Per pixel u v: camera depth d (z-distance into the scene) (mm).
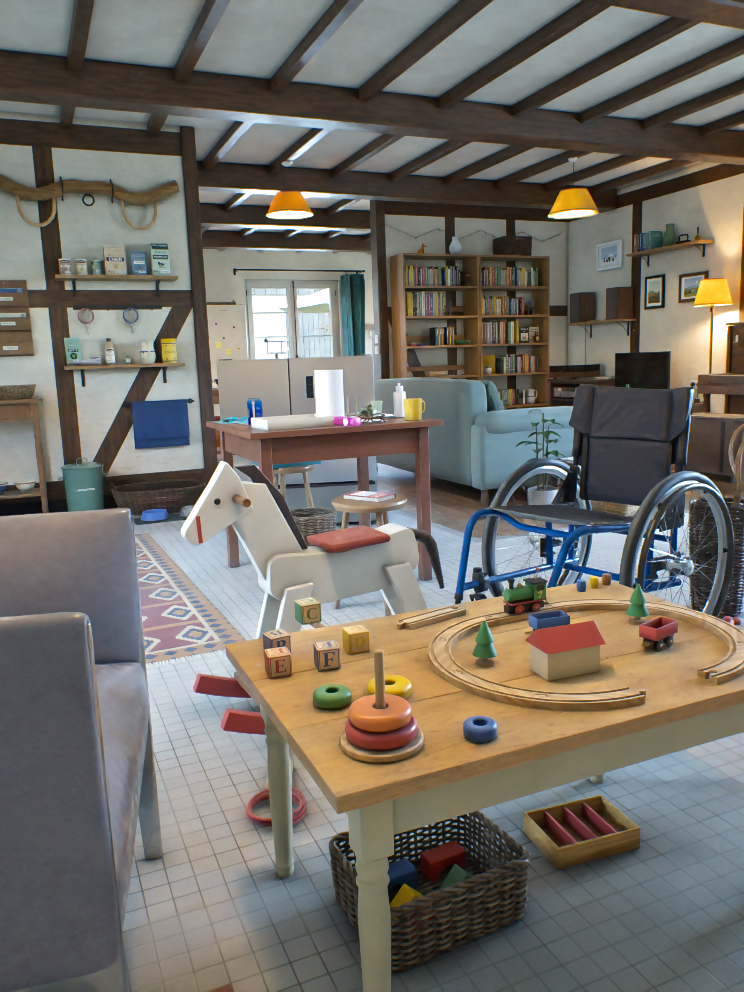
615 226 8248
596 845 1541
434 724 1139
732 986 1228
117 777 1092
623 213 8122
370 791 975
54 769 856
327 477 4753
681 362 7602
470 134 5290
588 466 2866
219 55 4309
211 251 10984
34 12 3717
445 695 1235
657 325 7841
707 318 7261
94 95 4321
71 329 5449
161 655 2721
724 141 6111
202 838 1664
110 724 1209
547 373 8751
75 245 5386
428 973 1276
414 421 3384
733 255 6930
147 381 5698
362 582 2218
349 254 11790
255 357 11500
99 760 874
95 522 1448
